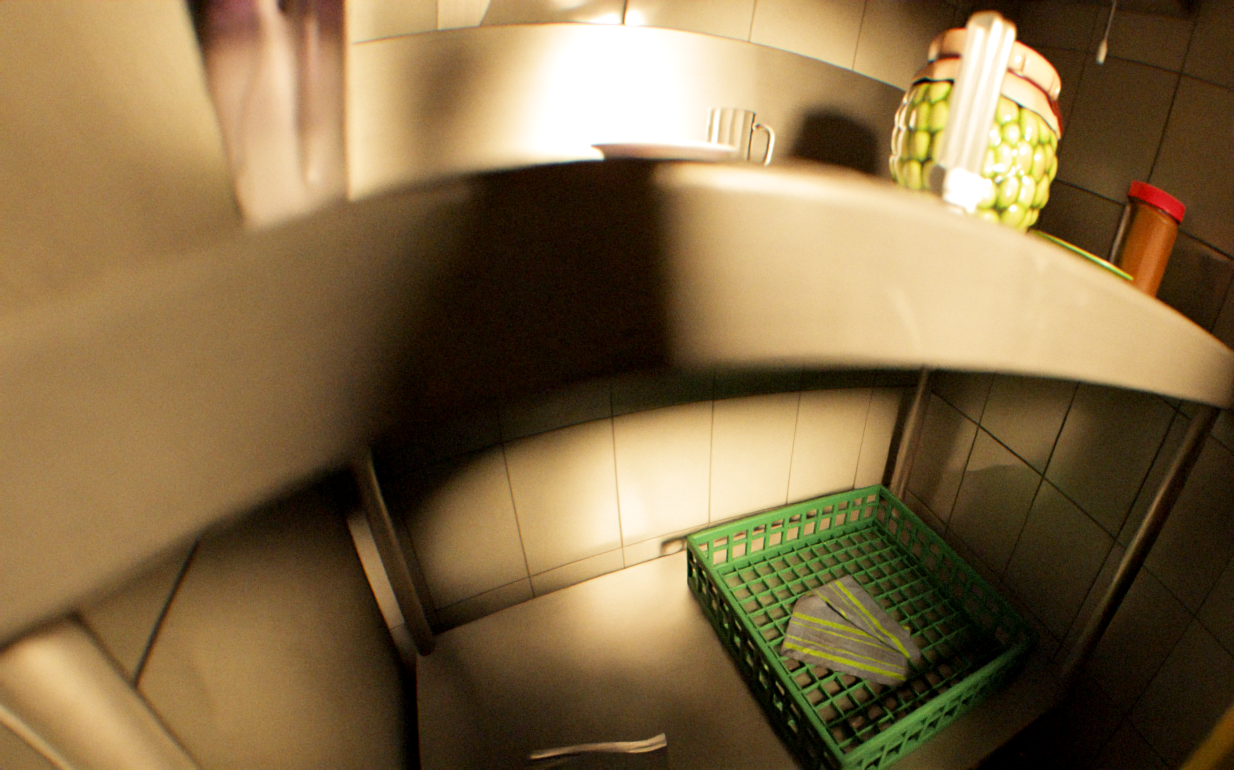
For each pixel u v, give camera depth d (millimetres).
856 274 167
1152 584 857
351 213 61
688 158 111
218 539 199
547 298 112
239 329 53
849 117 636
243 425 65
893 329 193
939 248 177
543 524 823
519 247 98
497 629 789
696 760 734
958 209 175
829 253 155
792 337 170
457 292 94
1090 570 966
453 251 86
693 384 848
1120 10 464
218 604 197
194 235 120
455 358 104
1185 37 414
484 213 86
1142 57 488
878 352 197
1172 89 482
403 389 98
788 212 137
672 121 511
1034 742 1118
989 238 186
